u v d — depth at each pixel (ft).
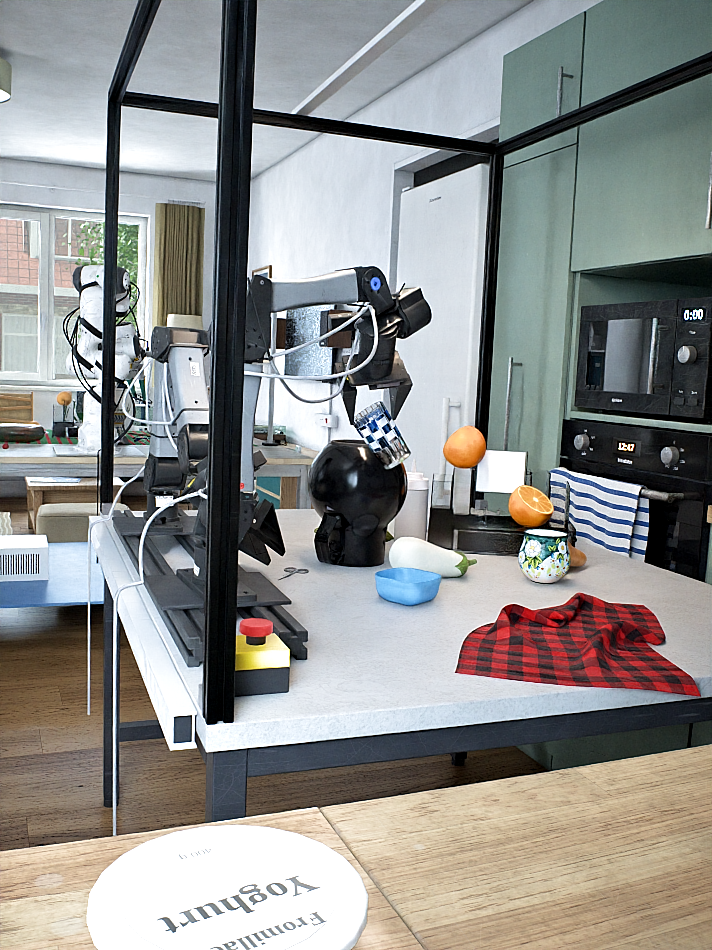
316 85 16.214
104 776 7.622
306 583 5.313
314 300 4.545
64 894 1.417
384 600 5.001
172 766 8.538
